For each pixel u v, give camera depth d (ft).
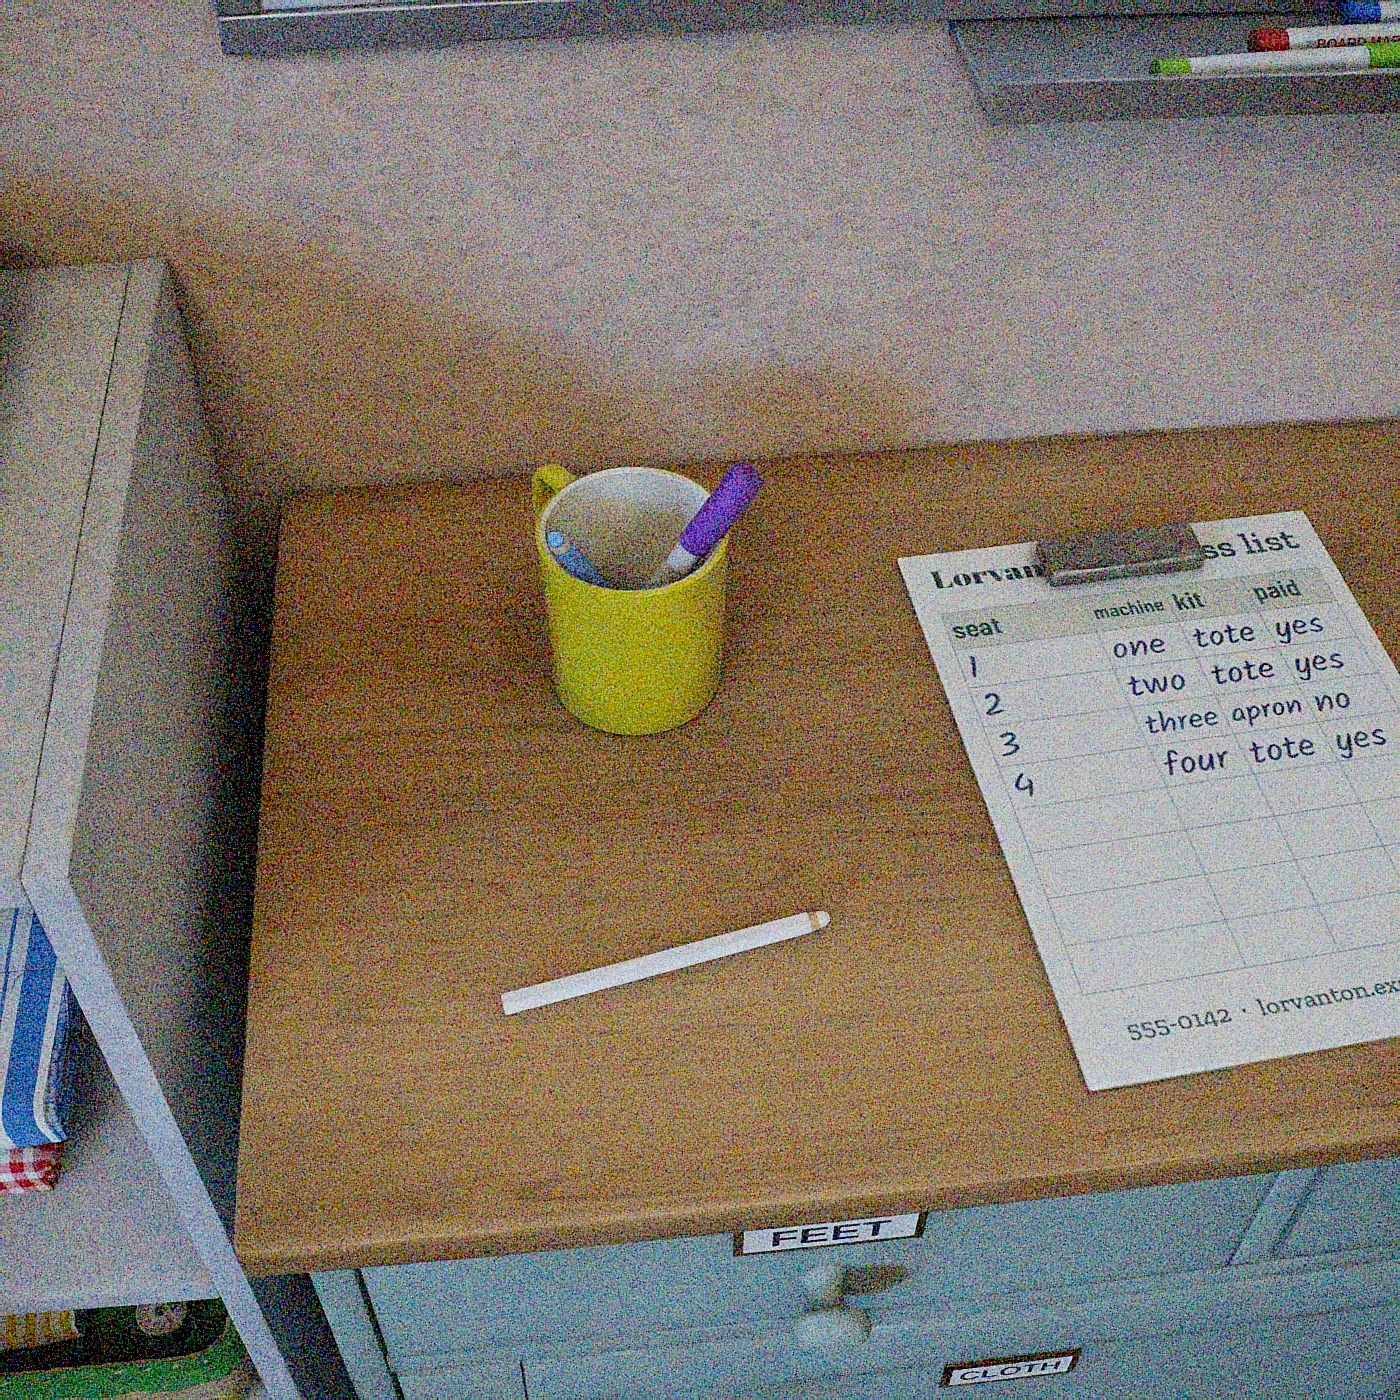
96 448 2.369
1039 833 2.523
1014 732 2.648
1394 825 2.536
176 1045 2.330
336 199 2.640
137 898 2.189
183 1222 2.727
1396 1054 2.298
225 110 2.512
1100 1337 2.775
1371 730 2.656
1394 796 2.571
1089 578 2.847
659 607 2.445
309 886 2.466
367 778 2.596
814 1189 2.170
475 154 2.612
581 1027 2.321
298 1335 3.043
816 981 2.371
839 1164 2.193
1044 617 2.808
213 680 2.790
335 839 2.521
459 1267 2.322
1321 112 2.372
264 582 3.194
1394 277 2.962
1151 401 3.110
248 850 2.977
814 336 2.927
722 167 2.674
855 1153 2.203
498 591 2.854
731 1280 2.445
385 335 2.831
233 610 3.013
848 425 3.076
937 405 3.064
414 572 2.882
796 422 3.058
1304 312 2.998
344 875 2.479
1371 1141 2.228
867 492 3.020
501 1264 2.329
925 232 2.800
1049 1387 2.970
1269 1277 2.688
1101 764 2.608
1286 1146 2.215
